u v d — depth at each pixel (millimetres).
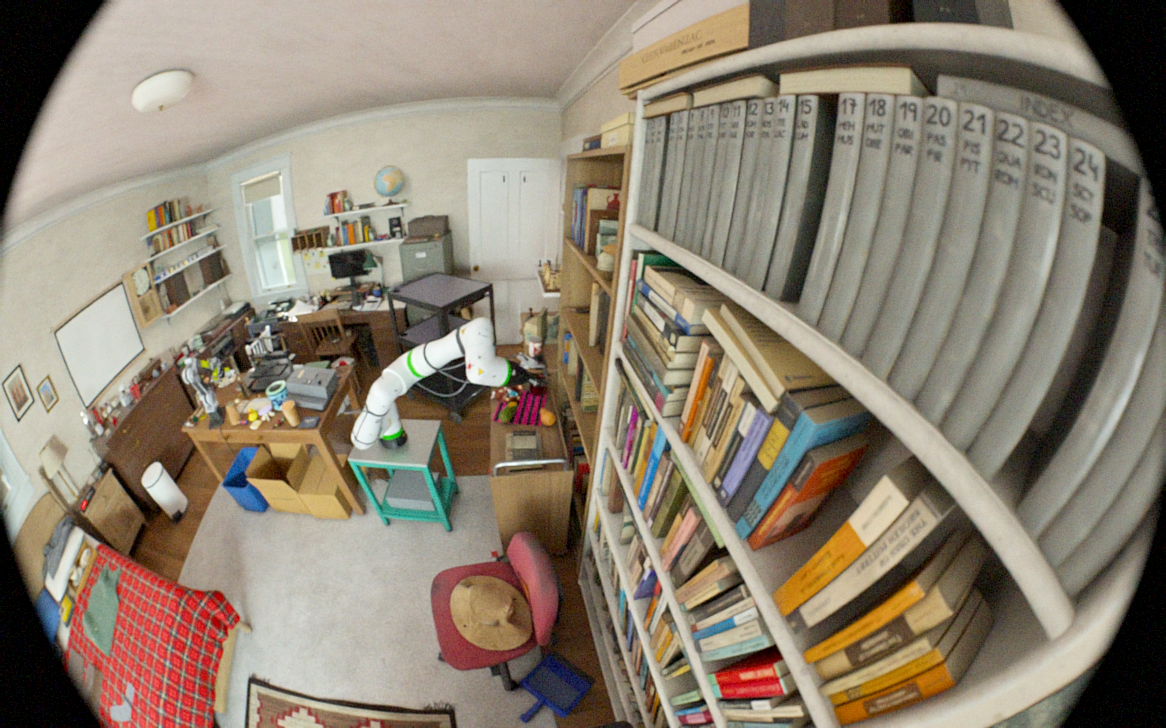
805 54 195
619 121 748
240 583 1125
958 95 80
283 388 1469
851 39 136
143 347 1345
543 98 2637
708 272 440
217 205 2164
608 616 1141
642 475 754
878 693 134
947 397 147
